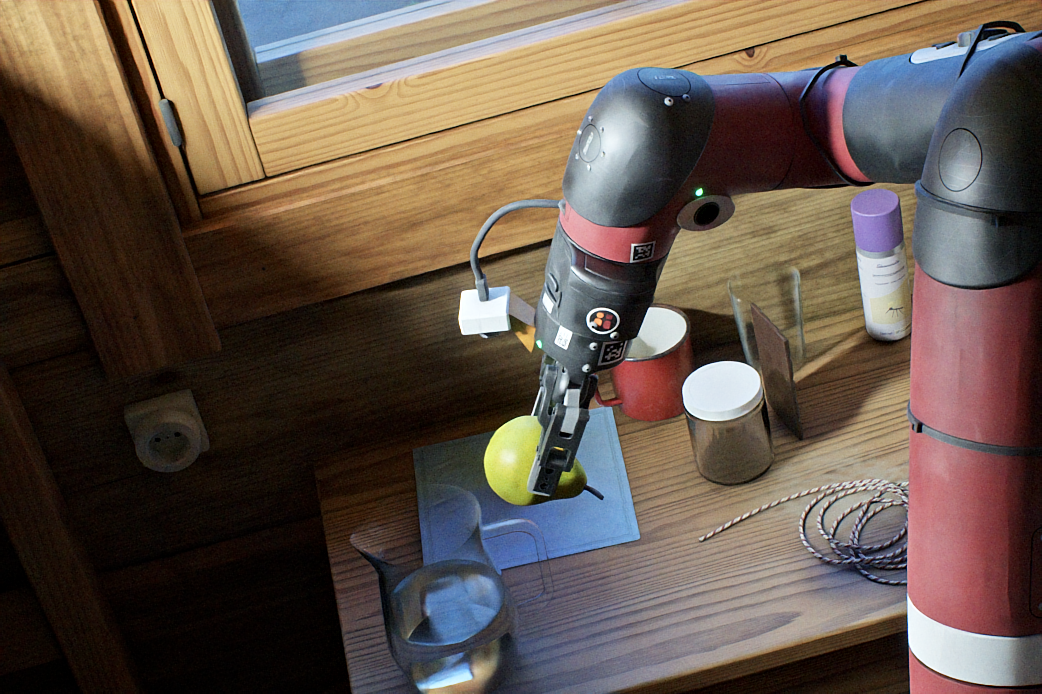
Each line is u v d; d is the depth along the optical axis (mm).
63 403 2076
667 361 2053
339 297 2065
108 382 2072
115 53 1859
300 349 2090
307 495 2194
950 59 1365
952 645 1184
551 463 1585
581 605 1915
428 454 2124
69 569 2125
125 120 1894
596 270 1491
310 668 2329
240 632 2282
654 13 1949
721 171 1479
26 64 1846
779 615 1857
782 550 1920
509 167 1995
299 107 1939
